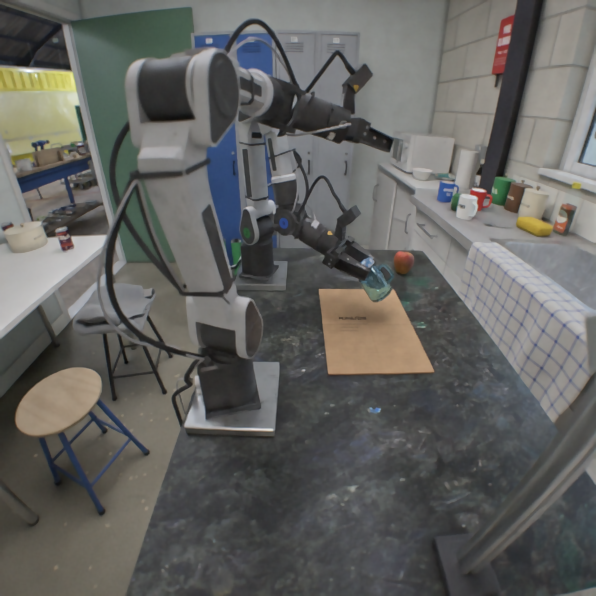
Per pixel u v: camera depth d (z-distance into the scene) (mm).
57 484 1163
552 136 1275
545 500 200
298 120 470
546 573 283
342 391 523
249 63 1963
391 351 603
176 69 234
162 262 318
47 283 1157
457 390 519
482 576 280
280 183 649
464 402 496
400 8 2122
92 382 1078
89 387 1057
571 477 180
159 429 1439
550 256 1086
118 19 1976
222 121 260
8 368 1606
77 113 5725
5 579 864
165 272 346
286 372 561
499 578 285
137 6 2080
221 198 2448
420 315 713
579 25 1046
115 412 1508
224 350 418
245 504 365
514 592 273
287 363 581
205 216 294
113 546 998
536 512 208
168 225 295
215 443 437
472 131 1946
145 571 296
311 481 391
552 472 185
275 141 620
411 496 370
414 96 2454
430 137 2095
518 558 299
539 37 1272
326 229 667
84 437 1373
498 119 1534
